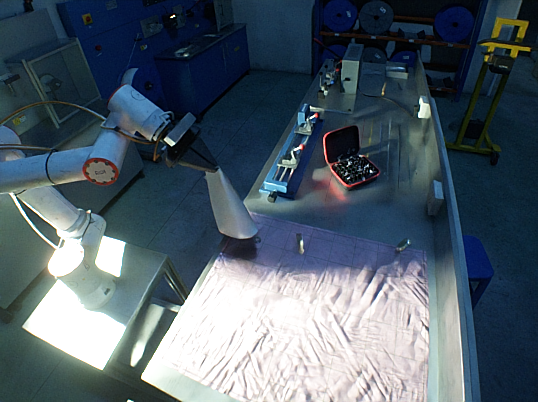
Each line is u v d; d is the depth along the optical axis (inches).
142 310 34.95
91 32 83.97
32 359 48.67
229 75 143.22
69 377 46.56
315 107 62.10
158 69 116.47
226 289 30.50
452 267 25.54
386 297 28.51
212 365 24.03
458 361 19.04
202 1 127.46
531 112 117.37
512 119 113.39
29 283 59.39
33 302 59.08
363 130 54.72
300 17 144.08
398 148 49.52
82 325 31.51
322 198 41.15
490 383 42.37
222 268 32.71
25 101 68.22
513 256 62.67
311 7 139.11
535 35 169.69
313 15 141.18
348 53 65.75
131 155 88.88
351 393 21.54
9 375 45.69
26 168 21.89
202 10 138.88
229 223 29.90
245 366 23.92
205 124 122.92
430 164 43.12
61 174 22.47
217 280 31.44
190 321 27.56
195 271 66.87
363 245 34.17
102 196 79.51
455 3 111.93
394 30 131.51
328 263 32.53
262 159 101.35
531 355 44.72
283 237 35.99
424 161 46.20
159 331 46.61
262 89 148.10
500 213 73.95
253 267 32.68
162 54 114.46
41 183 22.51
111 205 85.90
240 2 149.97
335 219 37.87
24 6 67.32
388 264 31.72
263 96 141.44
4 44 60.55
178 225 78.85
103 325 31.65
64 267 29.76
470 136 91.07
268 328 26.80
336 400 21.20
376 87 69.85
